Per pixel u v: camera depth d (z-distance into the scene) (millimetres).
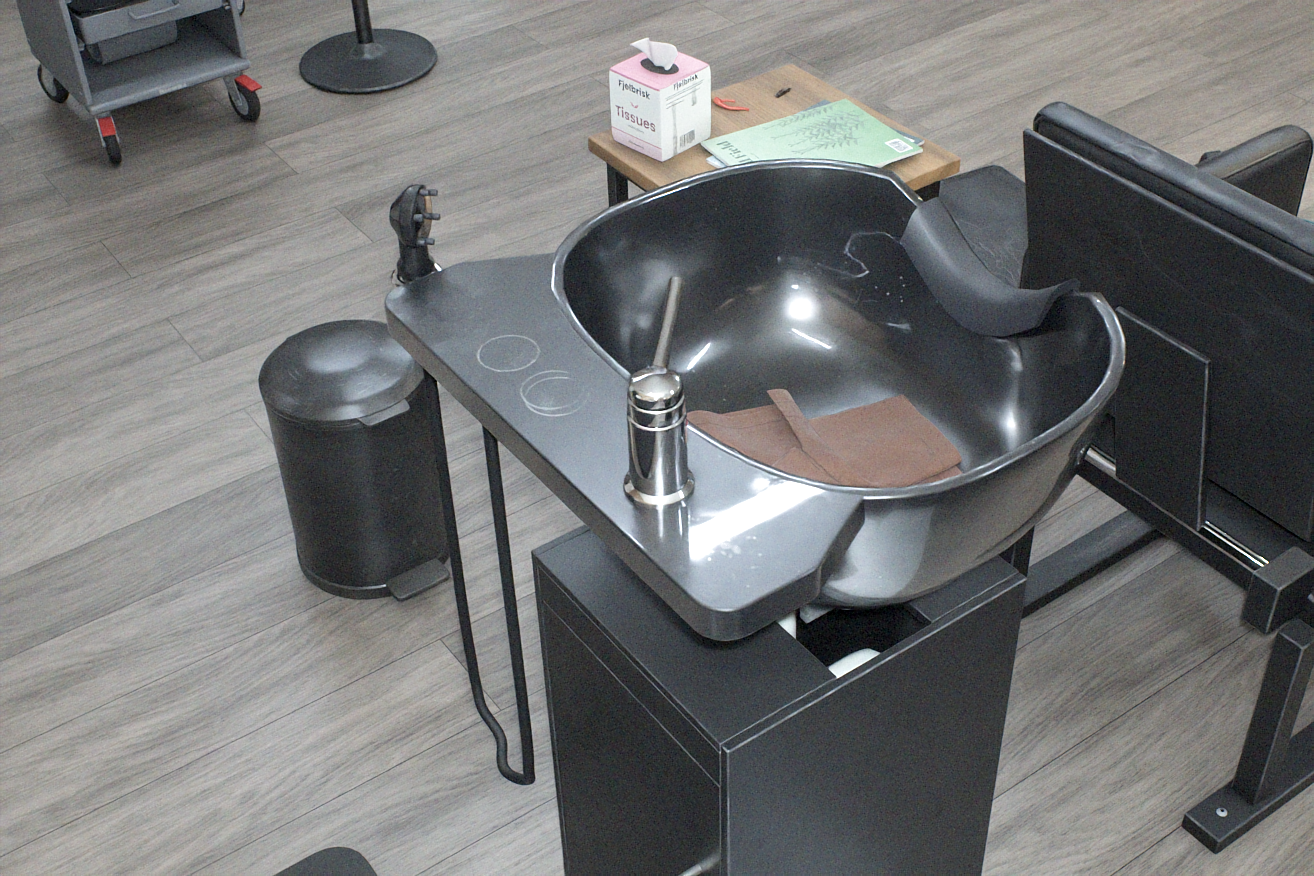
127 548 2668
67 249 3392
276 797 2261
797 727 1532
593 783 1824
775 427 1690
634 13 4214
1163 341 1897
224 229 3437
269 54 4084
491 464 1555
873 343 1744
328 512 2453
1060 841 2168
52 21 3531
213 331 3145
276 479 2795
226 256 3354
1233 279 1746
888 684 1591
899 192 1687
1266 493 1911
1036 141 1898
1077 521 2657
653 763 1649
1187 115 3711
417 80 3951
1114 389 1401
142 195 3557
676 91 2507
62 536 2695
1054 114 1897
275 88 3938
